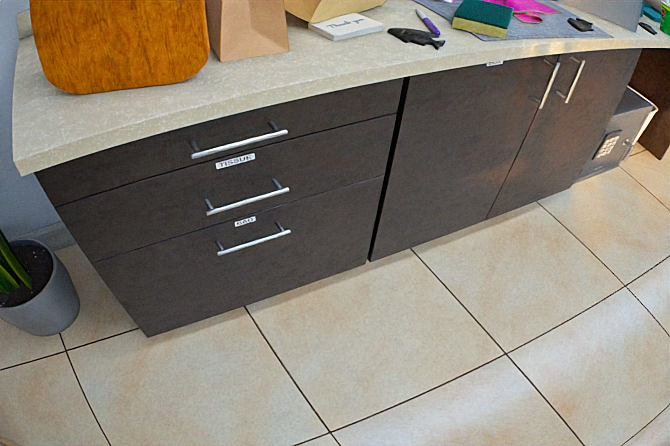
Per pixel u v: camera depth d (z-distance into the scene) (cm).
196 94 70.1
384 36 85.1
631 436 113.6
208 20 78.0
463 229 168.4
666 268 159.1
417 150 108.7
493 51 85.2
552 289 152.3
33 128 64.6
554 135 131.7
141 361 130.2
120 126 64.8
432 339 139.5
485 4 93.0
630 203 181.5
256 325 140.7
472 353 136.5
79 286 145.8
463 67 91.7
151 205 86.2
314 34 84.6
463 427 120.6
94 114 66.6
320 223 116.0
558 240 166.6
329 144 94.3
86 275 148.8
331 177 103.2
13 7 79.0
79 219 80.3
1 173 120.3
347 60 78.1
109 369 127.4
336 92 83.5
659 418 116.5
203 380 127.7
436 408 124.6
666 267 159.5
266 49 78.0
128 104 68.3
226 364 131.6
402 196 122.2
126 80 69.5
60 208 76.1
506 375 131.6
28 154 60.5
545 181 155.0
